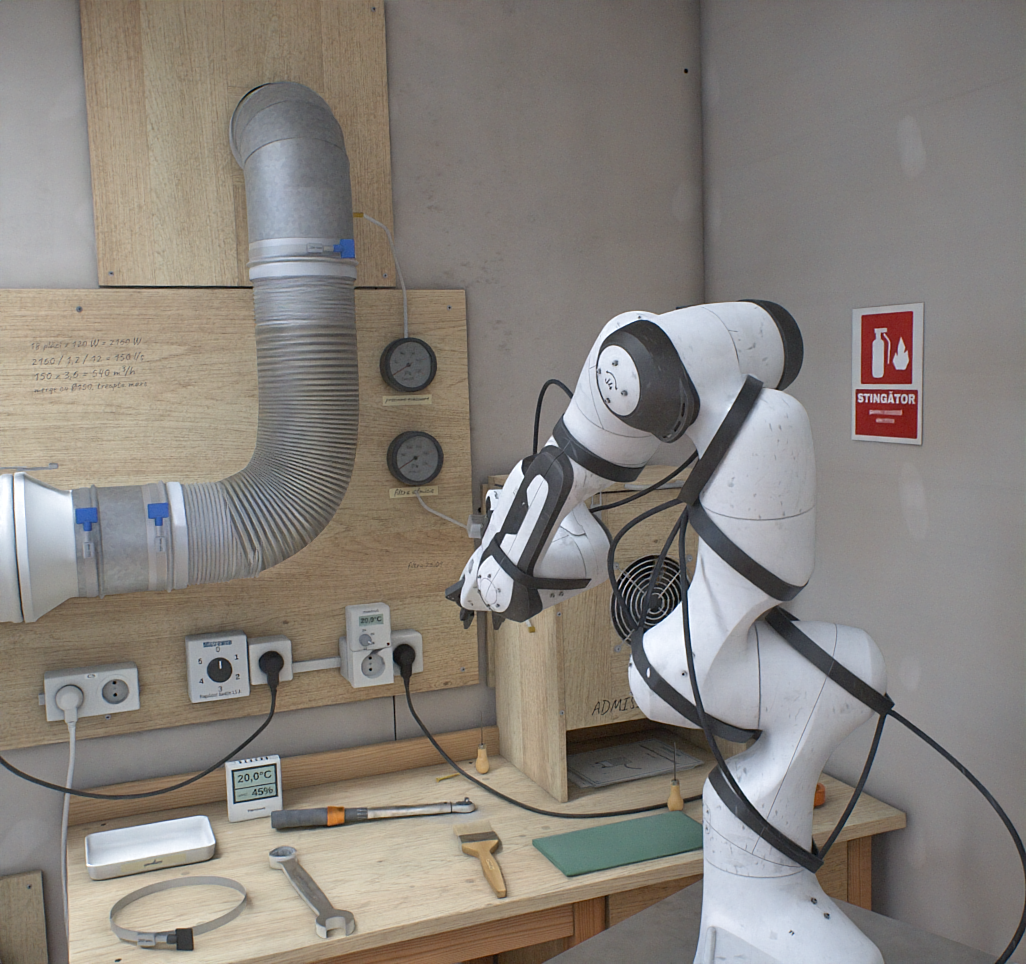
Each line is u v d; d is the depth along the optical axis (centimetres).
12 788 168.4
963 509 151.1
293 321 158.1
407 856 154.6
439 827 164.4
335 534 182.4
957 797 155.8
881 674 109.0
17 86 161.1
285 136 156.5
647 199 201.3
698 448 105.9
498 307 192.1
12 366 162.1
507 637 188.5
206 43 169.0
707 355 103.2
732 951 110.9
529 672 180.4
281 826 163.6
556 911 148.2
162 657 173.5
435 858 153.7
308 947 130.8
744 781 111.1
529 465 138.4
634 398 102.9
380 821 167.4
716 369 103.5
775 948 108.3
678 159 203.1
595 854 152.0
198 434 172.9
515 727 187.9
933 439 155.4
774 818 109.7
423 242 186.1
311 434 159.6
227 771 167.6
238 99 171.5
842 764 178.9
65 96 163.6
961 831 155.5
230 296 173.1
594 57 195.2
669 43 200.5
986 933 152.4
